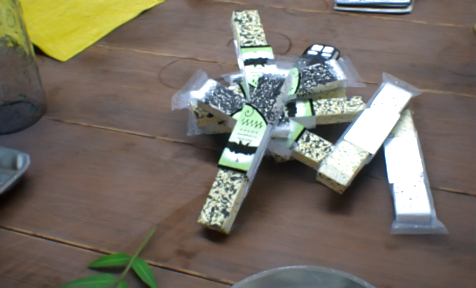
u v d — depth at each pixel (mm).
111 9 1129
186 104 883
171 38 1035
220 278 636
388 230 674
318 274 619
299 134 747
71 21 1079
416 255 644
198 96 764
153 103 890
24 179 778
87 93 921
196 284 632
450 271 626
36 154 816
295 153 739
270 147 748
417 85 883
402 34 997
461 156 760
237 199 682
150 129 842
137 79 943
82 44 1034
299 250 659
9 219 724
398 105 788
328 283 616
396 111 780
